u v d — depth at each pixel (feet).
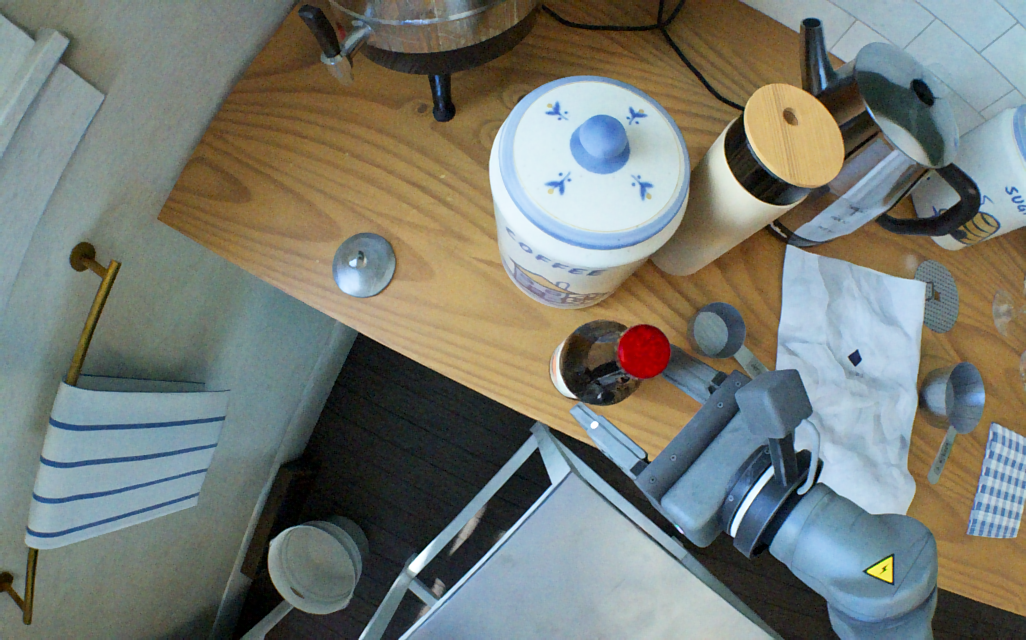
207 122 1.653
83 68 0.976
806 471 0.692
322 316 3.675
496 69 1.627
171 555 2.579
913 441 1.450
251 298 2.595
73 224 1.213
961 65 1.256
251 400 3.068
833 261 1.523
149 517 1.853
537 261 1.047
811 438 1.412
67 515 1.278
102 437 1.414
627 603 1.618
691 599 1.617
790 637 4.074
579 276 1.048
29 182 0.933
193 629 3.177
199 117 1.595
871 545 0.575
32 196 0.964
